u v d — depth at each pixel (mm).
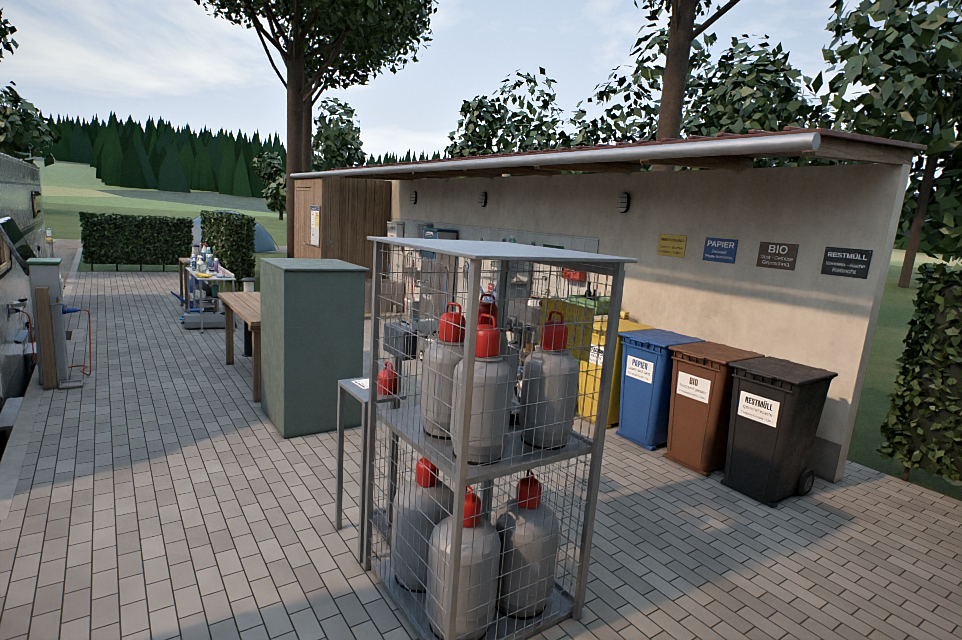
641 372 4346
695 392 3954
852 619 2575
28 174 7094
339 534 2946
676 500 3587
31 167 7463
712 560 2957
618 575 2771
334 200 9302
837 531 3349
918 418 3906
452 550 1942
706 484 3847
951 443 3805
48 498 3091
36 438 3811
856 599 2722
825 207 3965
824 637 2445
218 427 4209
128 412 4372
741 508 3544
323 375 4161
